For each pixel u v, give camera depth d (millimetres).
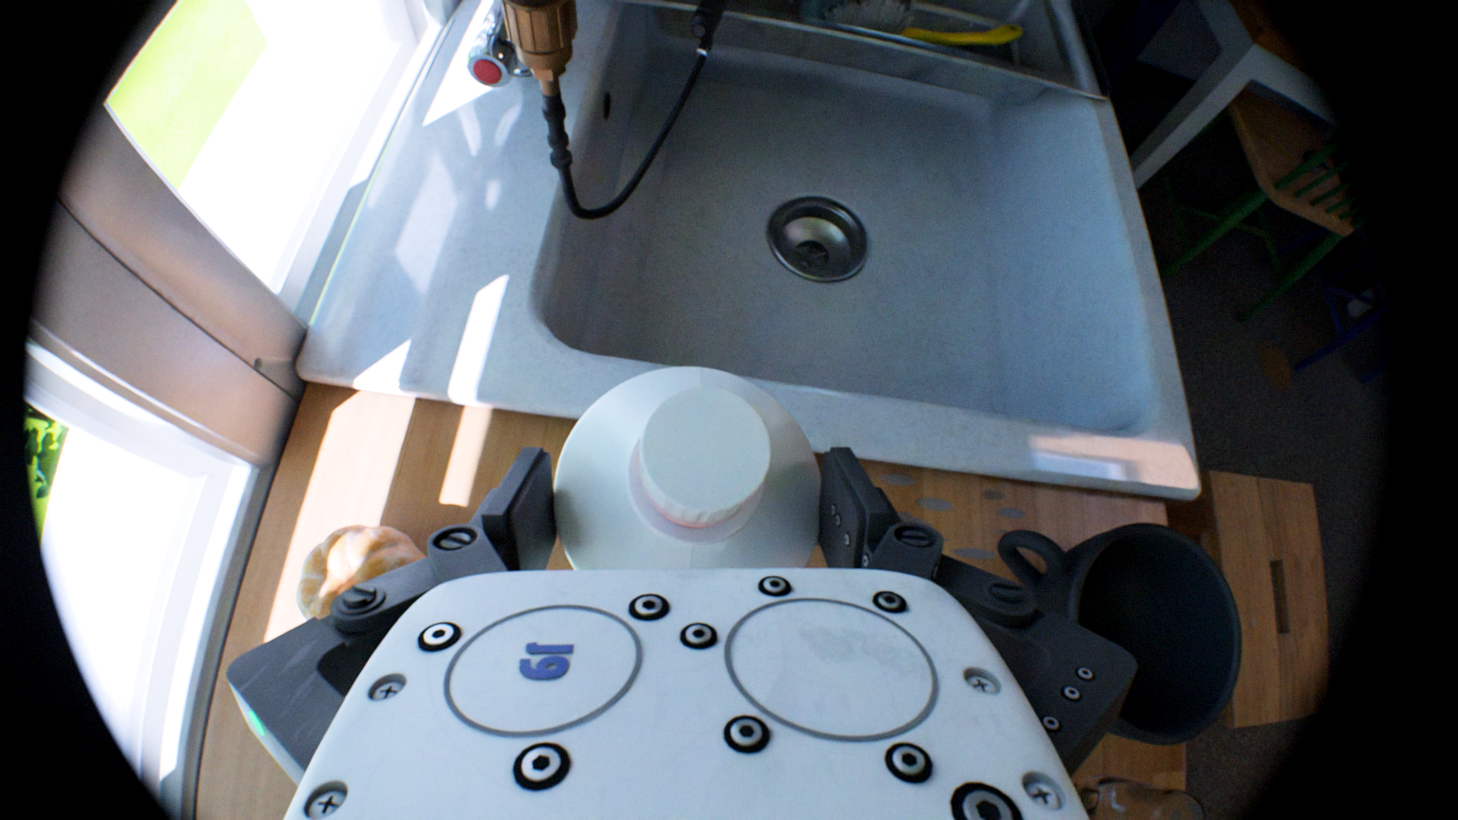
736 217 660
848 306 633
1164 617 346
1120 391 462
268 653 100
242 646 312
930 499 392
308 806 60
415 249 402
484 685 76
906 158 722
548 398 374
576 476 170
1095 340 500
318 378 365
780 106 729
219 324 294
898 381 605
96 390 228
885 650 85
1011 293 638
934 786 62
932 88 746
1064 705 93
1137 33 1222
